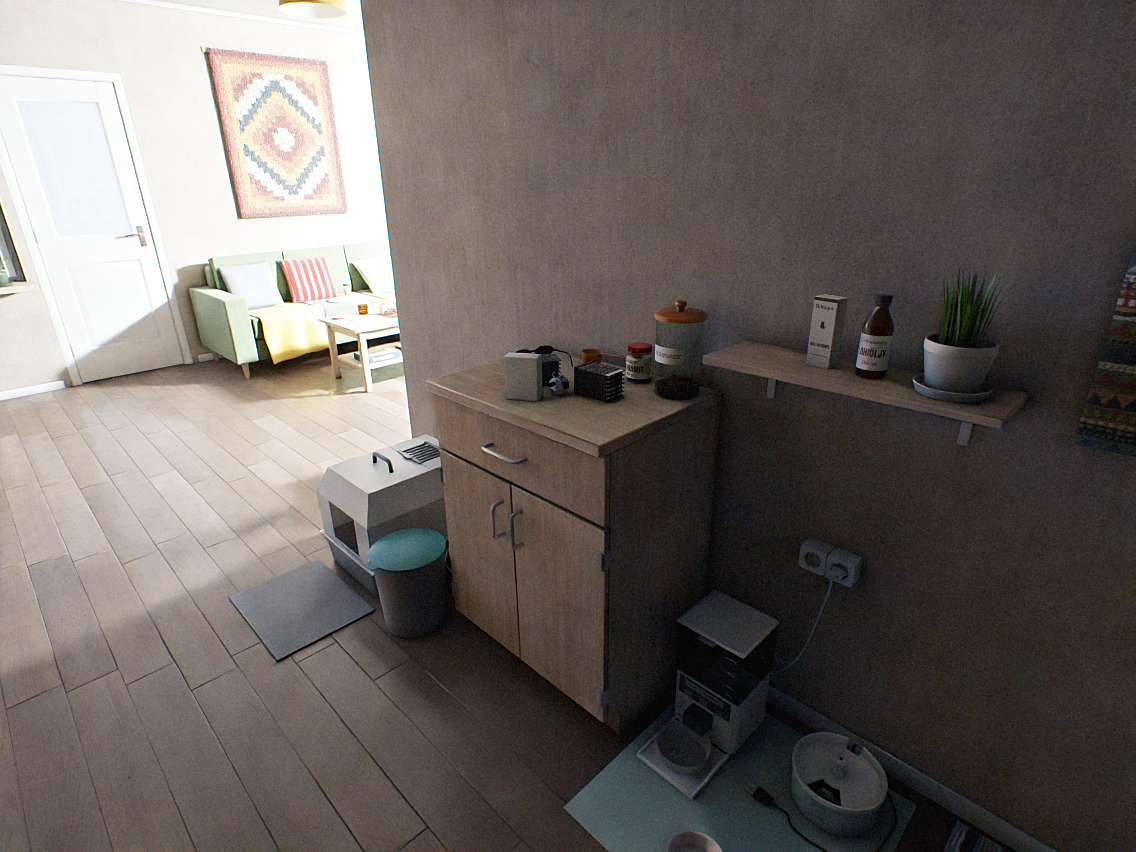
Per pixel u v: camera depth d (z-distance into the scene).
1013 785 1.303
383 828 1.403
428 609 1.956
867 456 1.333
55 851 1.369
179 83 4.506
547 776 1.517
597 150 1.624
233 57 4.670
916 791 1.463
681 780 1.491
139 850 1.367
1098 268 0.984
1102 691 1.140
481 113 1.901
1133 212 0.938
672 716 1.674
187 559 2.418
